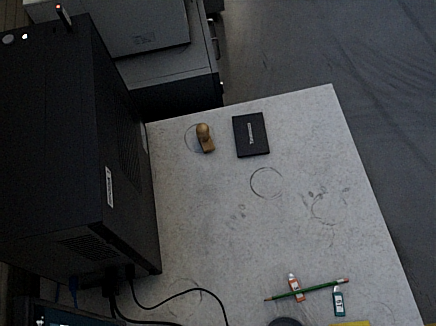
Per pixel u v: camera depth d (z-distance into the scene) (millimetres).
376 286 811
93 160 573
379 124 1788
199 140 977
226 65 2016
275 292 825
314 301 811
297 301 806
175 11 1040
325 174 923
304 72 1948
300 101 1013
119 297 854
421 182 1657
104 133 631
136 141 856
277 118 999
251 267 851
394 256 832
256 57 2018
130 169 749
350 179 912
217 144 986
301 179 924
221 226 896
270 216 894
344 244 852
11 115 621
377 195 1652
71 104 619
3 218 549
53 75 647
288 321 767
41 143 594
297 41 2032
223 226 895
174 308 832
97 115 615
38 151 589
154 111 1217
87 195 550
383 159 1716
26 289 993
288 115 1000
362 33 2010
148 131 1022
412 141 1738
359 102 1846
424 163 1690
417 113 1792
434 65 1888
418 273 1510
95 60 672
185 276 857
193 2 1224
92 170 566
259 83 1949
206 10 2050
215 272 854
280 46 2031
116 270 744
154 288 854
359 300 803
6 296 905
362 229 862
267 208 902
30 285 1016
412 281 1500
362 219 871
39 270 677
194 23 1188
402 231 1581
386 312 789
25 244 558
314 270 836
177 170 966
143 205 796
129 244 641
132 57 1157
